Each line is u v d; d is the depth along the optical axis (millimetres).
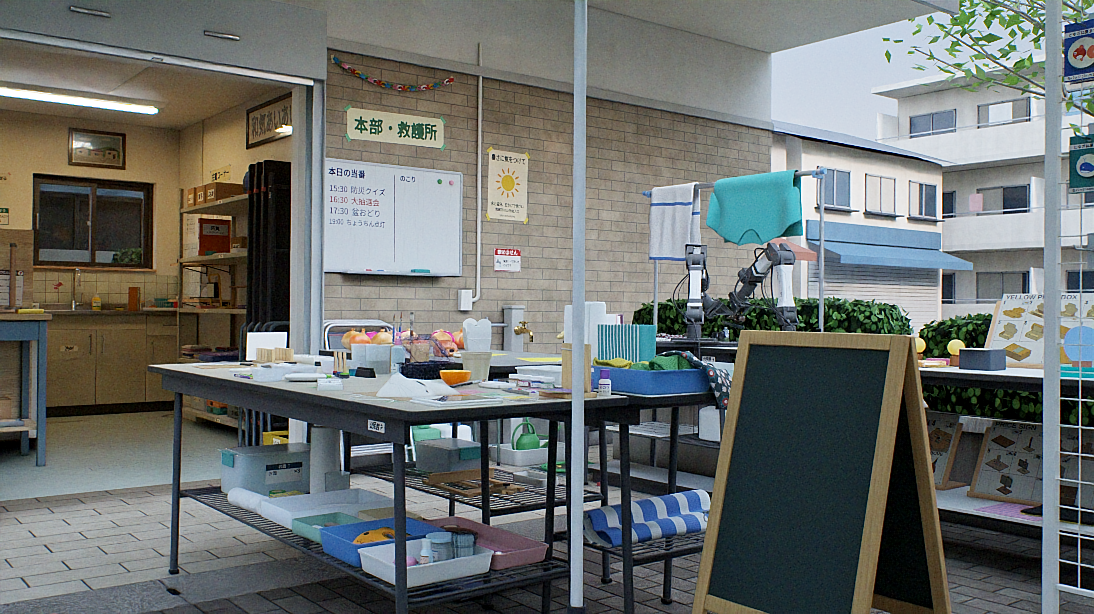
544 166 6202
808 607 2107
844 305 4710
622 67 6622
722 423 4267
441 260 5715
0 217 8003
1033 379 3158
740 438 2367
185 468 5407
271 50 4960
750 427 2352
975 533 3995
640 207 6721
